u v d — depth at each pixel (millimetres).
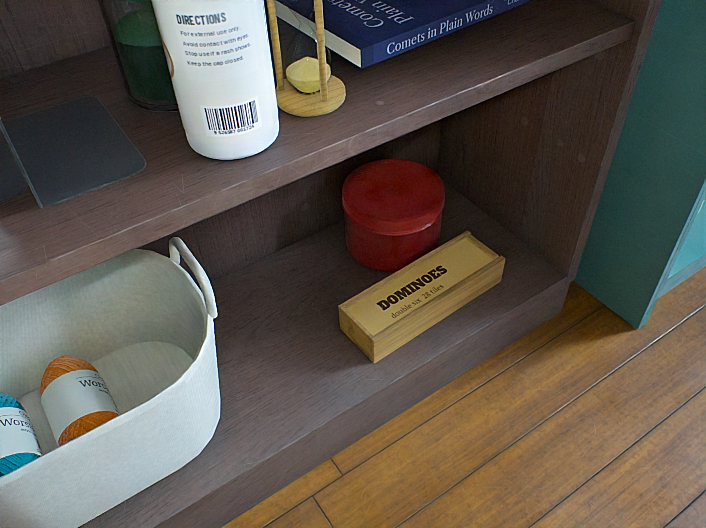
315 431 682
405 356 743
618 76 635
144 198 425
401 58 552
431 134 918
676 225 746
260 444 668
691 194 712
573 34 576
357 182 834
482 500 709
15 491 509
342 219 915
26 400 704
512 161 823
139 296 713
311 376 727
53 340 695
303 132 475
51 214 416
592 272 899
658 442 753
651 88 698
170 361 736
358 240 824
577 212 763
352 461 747
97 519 616
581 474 728
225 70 402
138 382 717
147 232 414
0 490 499
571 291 926
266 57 422
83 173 444
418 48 564
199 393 597
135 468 596
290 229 865
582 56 576
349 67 543
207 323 598
